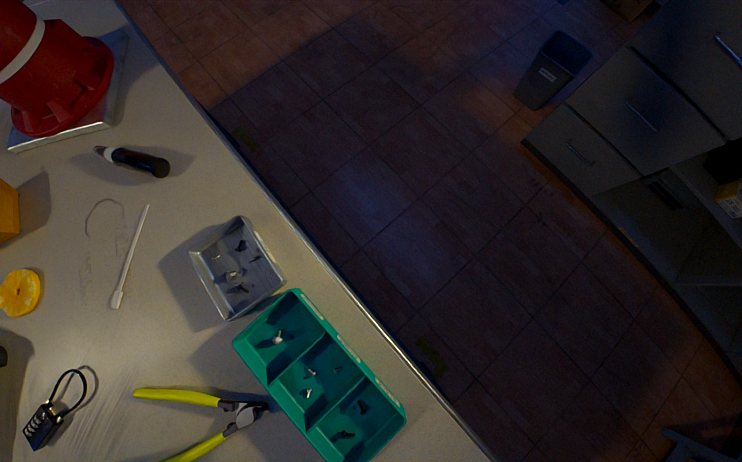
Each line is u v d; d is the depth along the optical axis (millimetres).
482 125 1244
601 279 1074
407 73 1313
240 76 1310
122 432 252
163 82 356
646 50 579
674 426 926
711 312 940
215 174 322
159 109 345
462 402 966
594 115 808
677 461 793
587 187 1019
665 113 635
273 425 257
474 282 1072
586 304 1050
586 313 1041
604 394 966
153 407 259
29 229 305
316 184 1170
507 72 1322
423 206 1147
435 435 256
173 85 354
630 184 1071
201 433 254
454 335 1024
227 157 327
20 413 251
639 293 1059
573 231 1123
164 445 251
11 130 323
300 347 272
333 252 1099
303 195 1157
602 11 1458
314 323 278
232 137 1133
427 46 1357
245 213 310
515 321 1036
